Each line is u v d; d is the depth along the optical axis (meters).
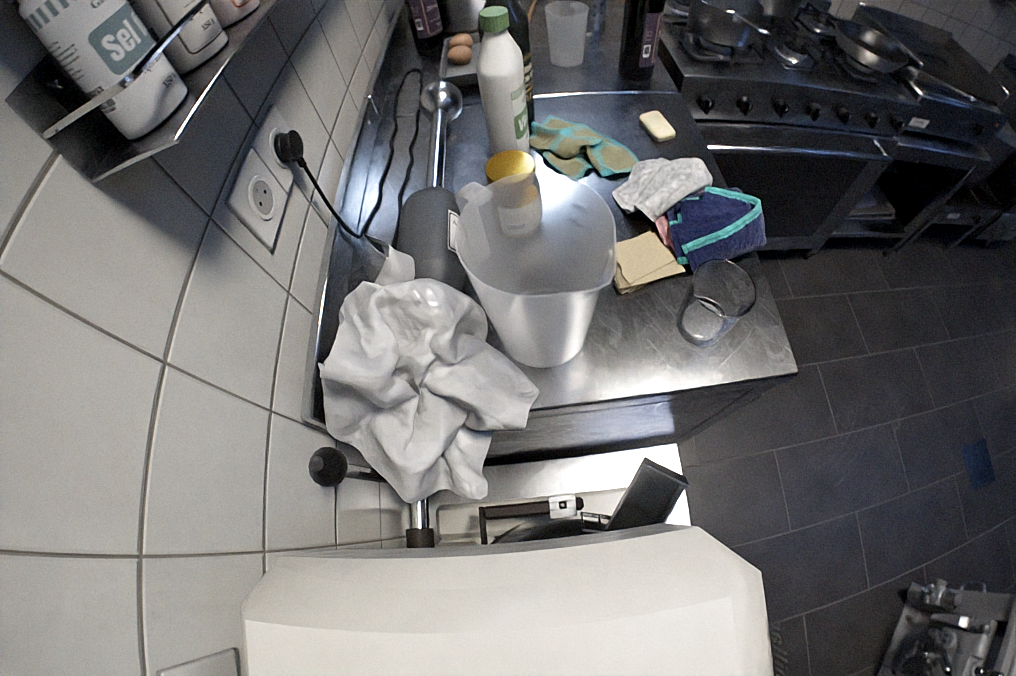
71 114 0.126
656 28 0.624
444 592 0.225
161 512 0.218
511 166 0.486
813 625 1.068
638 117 0.687
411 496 0.424
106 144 0.177
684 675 0.185
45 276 0.143
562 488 0.824
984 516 1.133
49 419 0.141
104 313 0.190
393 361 0.387
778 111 0.851
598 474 0.833
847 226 1.451
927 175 1.329
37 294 0.138
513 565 0.243
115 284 0.200
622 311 0.530
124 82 0.129
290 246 0.447
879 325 1.488
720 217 0.510
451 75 0.746
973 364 1.397
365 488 0.586
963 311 1.506
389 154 0.660
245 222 0.351
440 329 0.421
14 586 0.095
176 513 0.233
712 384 0.488
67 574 0.130
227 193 0.326
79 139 0.154
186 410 0.264
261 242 0.384
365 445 0.445
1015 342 1.429
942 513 1.164
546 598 0.218
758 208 0.500
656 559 0.235
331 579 0.233
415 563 0.247
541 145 0.647
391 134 0.684
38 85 0.114
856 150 0.970
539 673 0.189
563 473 0.836
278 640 0.192
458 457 0.469
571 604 0.212
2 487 0.104
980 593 0.782
